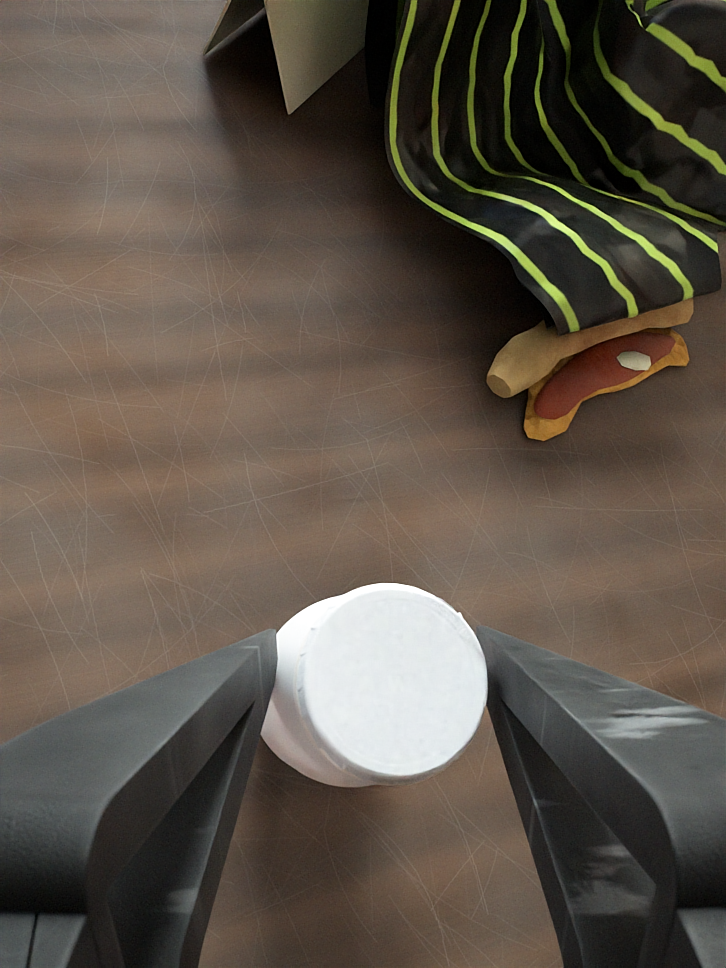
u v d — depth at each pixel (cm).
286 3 25.5
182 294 24.9
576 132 30.8
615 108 28.1
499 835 21.7
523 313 28.1
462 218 25.6
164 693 10.1
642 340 28.3
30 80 26.2
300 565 22.9
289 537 23.1
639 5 25.6
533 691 10.5
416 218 28.4
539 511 25.5
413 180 26.7
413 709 12.0
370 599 12.4
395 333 26.4
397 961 19.9
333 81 29.6
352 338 25.9
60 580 21.0
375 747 11.6
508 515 25.2
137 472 22.6
